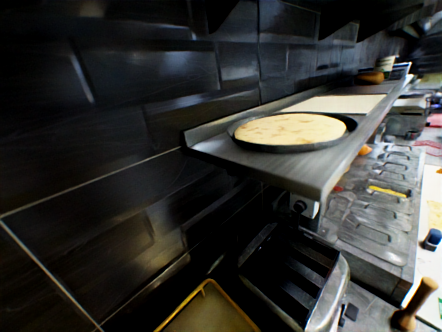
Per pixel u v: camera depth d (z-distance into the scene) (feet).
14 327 0.859
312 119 1.233
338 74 3.198
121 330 1.298
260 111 1.726
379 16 3.041
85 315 1.094
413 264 1.629
